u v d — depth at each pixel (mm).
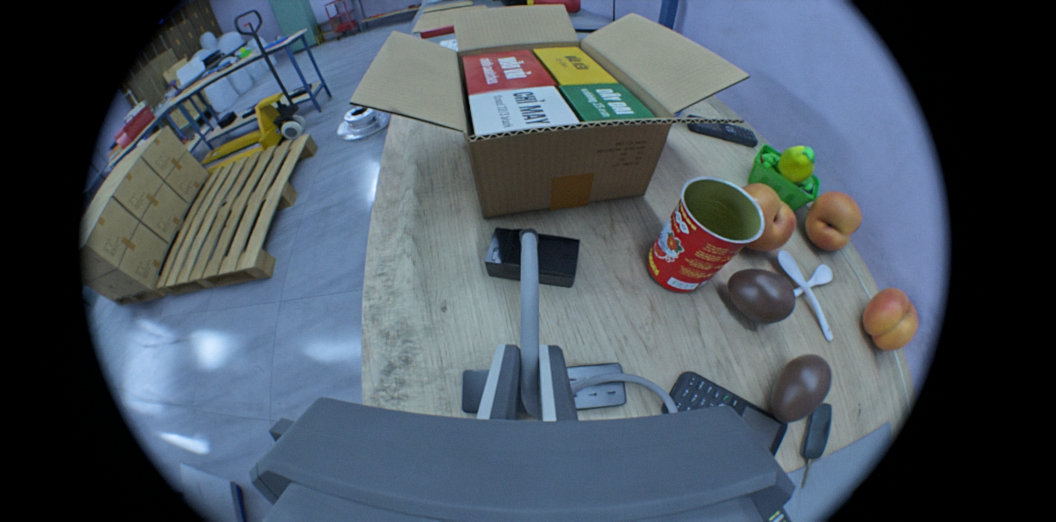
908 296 203
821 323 245
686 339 265
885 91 175
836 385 206
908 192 190
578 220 356
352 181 1614
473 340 280
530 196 338
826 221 275
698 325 272
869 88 200
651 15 638
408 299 308
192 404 847
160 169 1208
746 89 456
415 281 320
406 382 257
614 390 230
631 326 278
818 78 285
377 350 276
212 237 1276
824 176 345
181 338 1050
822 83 282
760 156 360
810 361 189
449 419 53
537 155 285
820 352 233
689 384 227
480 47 406
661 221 350
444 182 407
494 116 288
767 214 261
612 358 262
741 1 347
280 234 1420
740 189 228
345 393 949
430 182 409
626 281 307
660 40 308
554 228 351
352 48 3556
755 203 218
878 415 163
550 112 288
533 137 265
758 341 254
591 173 319
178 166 1386
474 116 290
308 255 1324
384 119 1921
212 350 1025
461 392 237
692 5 477
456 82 314
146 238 1094
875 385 188
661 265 280
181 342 1036
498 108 297
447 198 388
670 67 284
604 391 231
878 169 236
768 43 348
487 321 291
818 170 354
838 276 283
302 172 1727
